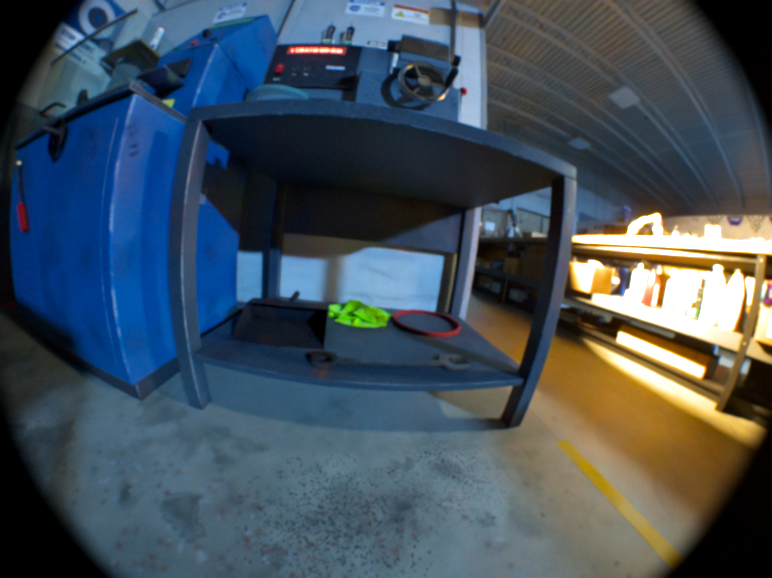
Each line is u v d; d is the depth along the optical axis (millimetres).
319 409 563
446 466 406
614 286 1315
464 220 1049
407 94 400
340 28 876
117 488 139
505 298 2462
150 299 405
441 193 868
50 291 243
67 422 163
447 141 426
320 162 647
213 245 683
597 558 120
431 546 221
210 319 692
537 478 341
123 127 239
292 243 1045
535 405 627
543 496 290
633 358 892
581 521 204
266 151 552
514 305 2316
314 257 1066
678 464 208
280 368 459
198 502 207
